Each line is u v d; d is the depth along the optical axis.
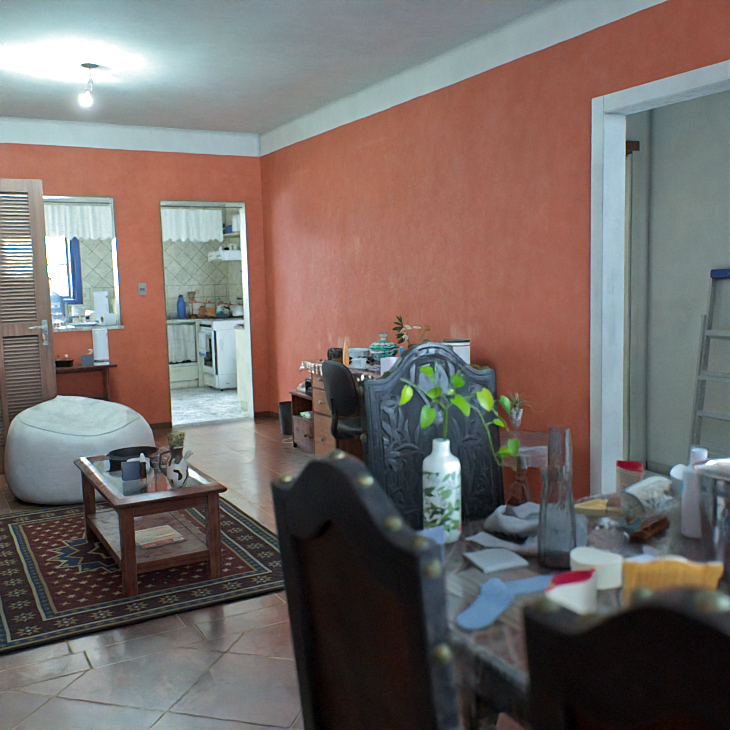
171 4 4.102
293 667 2.906
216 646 3.089
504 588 1.531
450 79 5.053
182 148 7.486
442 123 5.165
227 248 10.293
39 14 4.217
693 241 5.128
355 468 1.128
